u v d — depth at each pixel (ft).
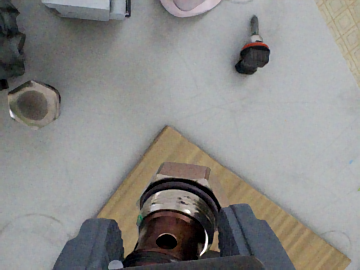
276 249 0.293
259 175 1.336
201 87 1.166
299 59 1.228
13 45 0.883
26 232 1.164
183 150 1.184
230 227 0.334
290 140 1.323
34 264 1.207
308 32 1.205
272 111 1.264
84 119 1.098
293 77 1.244
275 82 1.231
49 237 1.190
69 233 1.205
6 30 0.843
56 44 1.011
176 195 0.420
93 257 0.302
